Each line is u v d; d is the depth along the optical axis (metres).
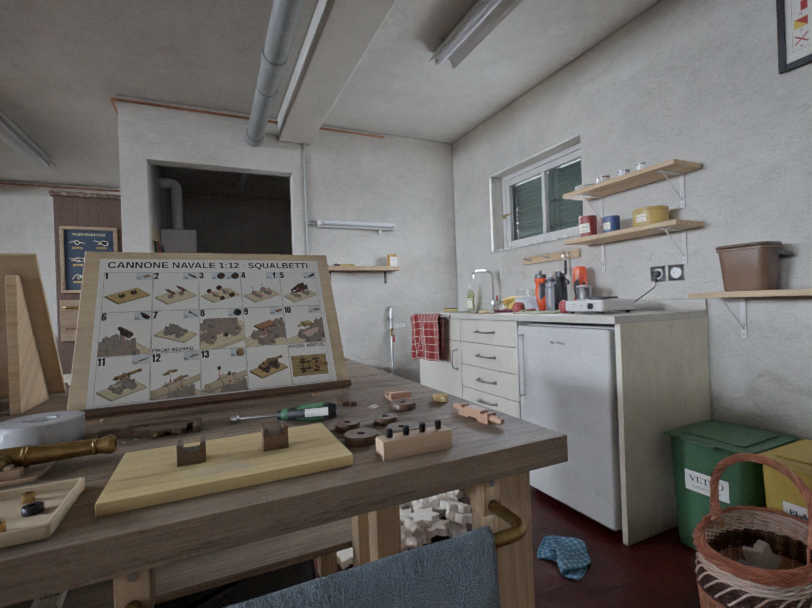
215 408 0.777
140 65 2.423
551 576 1.488
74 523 0.367
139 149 2.781
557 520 1.860
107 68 2.441
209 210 5.152
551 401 1.973
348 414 0.700
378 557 0.969
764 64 1.673
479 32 2.142
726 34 1.791
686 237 1.965
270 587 1.182
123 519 0.371
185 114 2.899
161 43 2.232
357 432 0.563
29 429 0.546
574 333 1.835
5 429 0.541
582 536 1.729
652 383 1.728
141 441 0.594
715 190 1.849
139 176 2.778
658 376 1.744
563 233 2.805
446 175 3.769
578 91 2.504
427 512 1.783
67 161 3.890
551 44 2.366
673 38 1.992
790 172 1.610
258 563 1.063
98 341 0.743
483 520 0.579
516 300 2.660
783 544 1.305
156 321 0.795
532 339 2.076
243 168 3.061
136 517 0.374
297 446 0.512
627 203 2.237
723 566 1.088
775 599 1.029
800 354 1.600
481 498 0.524
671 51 2.002
